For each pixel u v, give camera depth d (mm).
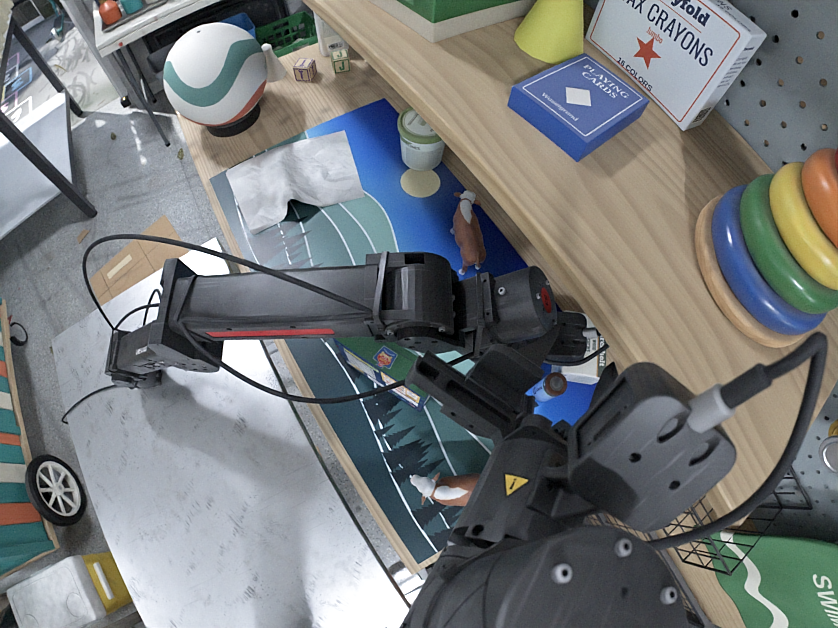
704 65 218
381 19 300
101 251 1644
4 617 863
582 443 130
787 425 188
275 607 520
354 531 572
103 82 2122
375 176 709
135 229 1689
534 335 340
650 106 276
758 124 258
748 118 263
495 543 144
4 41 1088
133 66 1806
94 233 1680
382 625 519
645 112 272
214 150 731
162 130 1780
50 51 2354
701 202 243
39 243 1657
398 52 282
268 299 327
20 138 1131
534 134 254
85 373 634
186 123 762
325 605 526
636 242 227
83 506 1201
